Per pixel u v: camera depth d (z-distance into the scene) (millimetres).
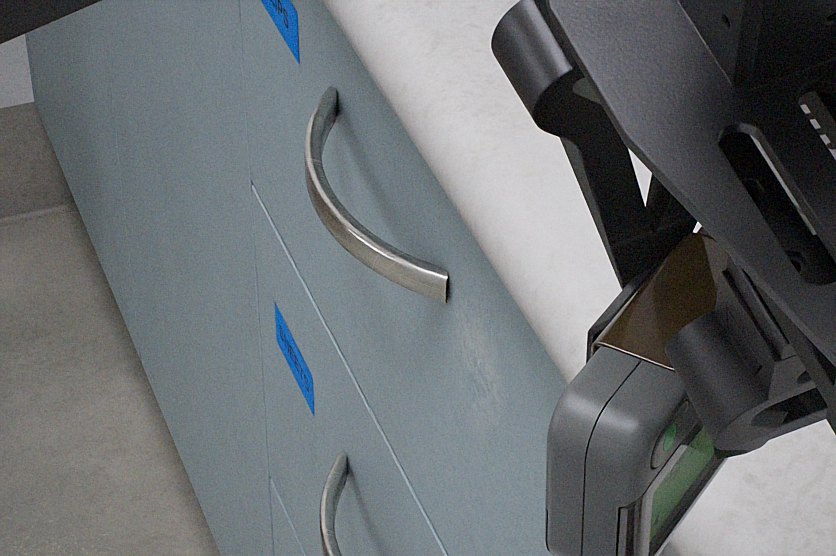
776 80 329
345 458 1126
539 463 815
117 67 1558
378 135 926
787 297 307
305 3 994
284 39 1048
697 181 319
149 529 1829
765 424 354
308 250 1105
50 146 2131
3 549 1809
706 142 323
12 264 2111
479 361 859
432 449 960
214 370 1459
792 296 308
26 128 2107
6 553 1805
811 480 630
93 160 1789
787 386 341
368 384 1047
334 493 1106
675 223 428
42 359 2000
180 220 1451
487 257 748
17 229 2155
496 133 768
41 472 1882
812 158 321
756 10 312
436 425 944
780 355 332
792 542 610
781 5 312
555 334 699
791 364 335
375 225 965
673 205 423
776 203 334
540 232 724
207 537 1822
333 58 968
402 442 1009
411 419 983
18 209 2163
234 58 1169
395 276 884
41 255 2122
